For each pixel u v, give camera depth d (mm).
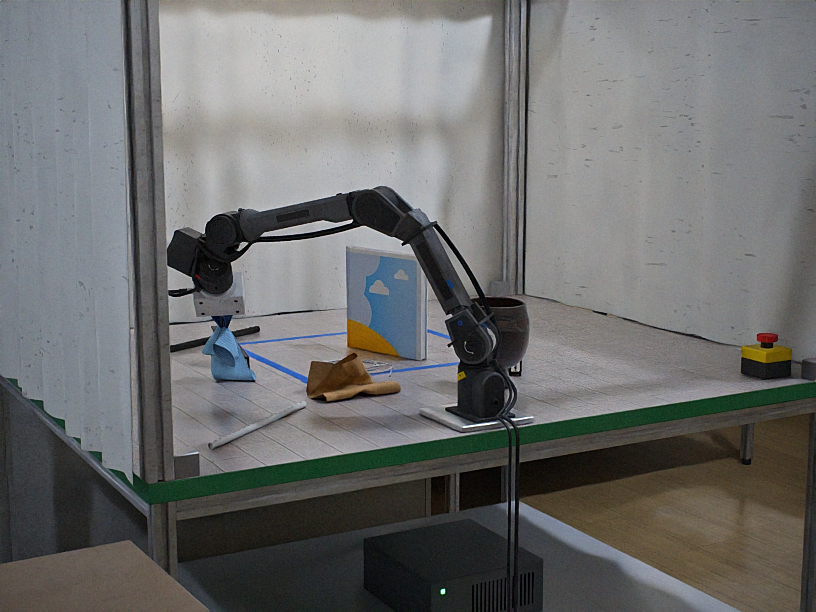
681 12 2901
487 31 3400
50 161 2153
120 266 1876
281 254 3236
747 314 2822
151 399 1878
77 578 1689
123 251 1862
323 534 3529
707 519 4136
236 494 1976
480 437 2163
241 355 2540
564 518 4148
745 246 2806
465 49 3393
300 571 3092
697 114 2899
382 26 3271
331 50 3200
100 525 3200
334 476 2053
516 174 3461
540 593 2850
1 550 2939
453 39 3372
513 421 2160
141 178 1822
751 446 4706
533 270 3482
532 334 2977
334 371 2400
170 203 3075
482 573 2767
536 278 3476
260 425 2191
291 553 3208
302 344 2871
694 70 2892
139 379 1891
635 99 3071
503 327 2408
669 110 2957
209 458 2021
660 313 3041
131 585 1666
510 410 2192
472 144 3440
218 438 2132
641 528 4055
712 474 4600
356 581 3030
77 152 1983
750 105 2753
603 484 4490
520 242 3489
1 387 2888
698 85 2888
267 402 2365
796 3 2610
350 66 3231
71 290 2087
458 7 3364
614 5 3117
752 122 2753
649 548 3885
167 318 1871
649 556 3820
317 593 2961
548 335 2966
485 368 2210
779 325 2721
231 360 2519
